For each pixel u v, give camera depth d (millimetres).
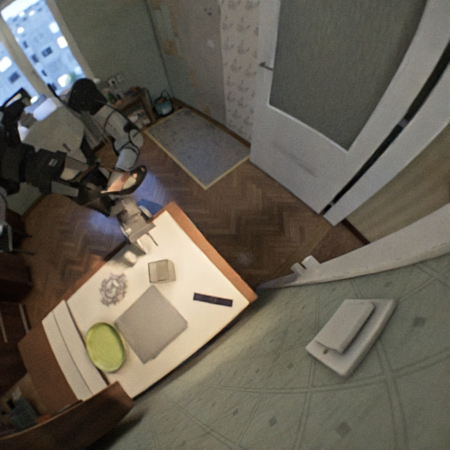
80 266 1513
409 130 545
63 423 152
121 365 520
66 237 1661
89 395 455
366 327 109
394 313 100
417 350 58
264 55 830
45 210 1860
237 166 1839
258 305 686
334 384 93
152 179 1859
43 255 1591
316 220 1538
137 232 570
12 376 649
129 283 652
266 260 1434
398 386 50
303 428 73
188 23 1121
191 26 1134
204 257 677
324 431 61
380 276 158
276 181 1733
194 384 332
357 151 855
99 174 734
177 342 556
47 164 268
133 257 694
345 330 120
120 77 1681
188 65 1624
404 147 617
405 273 121
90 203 352
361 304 130
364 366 85
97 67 1412
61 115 391
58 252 1593
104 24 1075
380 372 70
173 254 689
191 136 2089
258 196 1677
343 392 80
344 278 239
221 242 1524
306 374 130
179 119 2268
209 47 1229
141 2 1089
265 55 826
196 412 194
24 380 463
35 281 1464
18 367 773
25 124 326
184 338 561
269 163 1626
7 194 393
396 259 135
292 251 1446
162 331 565
